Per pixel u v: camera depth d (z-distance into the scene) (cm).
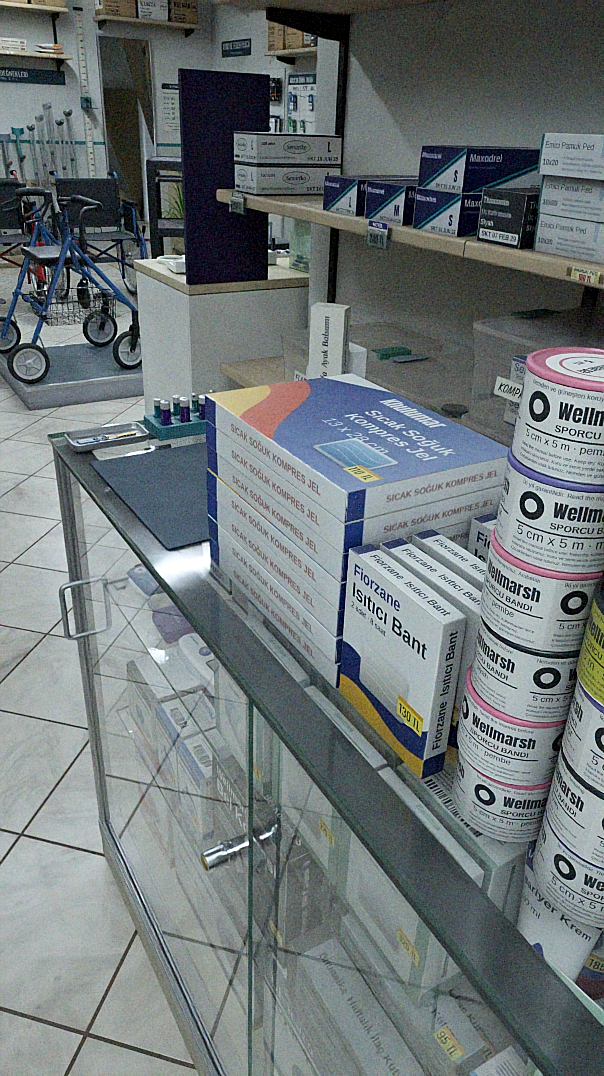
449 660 51.7
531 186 136.9
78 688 199.6
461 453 63.5
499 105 160.3
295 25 189.5
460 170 129.3
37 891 147.5
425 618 51.2
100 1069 120.7
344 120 205.3
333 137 192.5
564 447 38.9
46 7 655.8
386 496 58.3
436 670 51.4
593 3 137.8
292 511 64.1
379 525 59.2
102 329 442.5
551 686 45.2
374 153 197.8
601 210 109.3
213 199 215.8
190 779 112.6
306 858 90.1
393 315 205.2
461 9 163.6
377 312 210.9
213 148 210.0
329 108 210.0
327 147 192.8
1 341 424.6
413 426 68.8
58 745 181.4
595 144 106.4
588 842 43.5
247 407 71.7
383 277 205.4
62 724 187.8
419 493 60.0
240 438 69.8
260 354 244.0
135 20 693.9
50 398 384.3
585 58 141.3
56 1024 126.4
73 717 190.0
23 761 176.6
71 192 584.3
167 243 818.9
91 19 700.1
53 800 167.0
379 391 77.4
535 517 41.1
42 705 193.4
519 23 151.9
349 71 199.4
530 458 40.6
